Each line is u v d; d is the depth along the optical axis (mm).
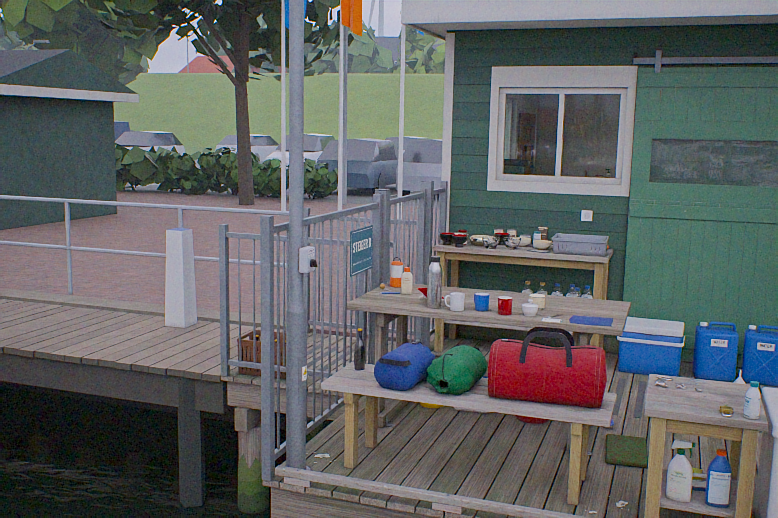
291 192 3975
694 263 6271
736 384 3859
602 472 4306
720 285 6232
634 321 6177
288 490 4161
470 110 6732
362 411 5163
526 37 6499
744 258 6149
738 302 6208
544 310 4678
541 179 6655
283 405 5775
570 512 3847
